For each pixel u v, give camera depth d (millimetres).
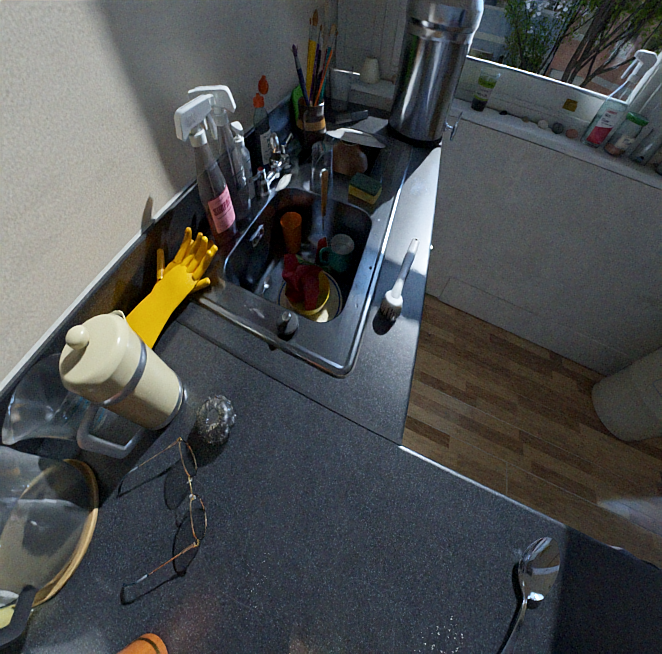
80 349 268
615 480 1121
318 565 315
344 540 330
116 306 458
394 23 950
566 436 1239
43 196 314
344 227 754
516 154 959
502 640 271
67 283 375
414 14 674
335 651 271
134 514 334
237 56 591
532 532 328
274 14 667
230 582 303
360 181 701
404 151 874
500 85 940
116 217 428
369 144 762
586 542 318
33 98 275
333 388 442
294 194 753
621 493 1090
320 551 324
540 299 1335
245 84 651
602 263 1050
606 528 1019
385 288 556
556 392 1368
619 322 1182
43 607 273
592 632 269
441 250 1451
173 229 548
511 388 1383
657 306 1036
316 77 755
